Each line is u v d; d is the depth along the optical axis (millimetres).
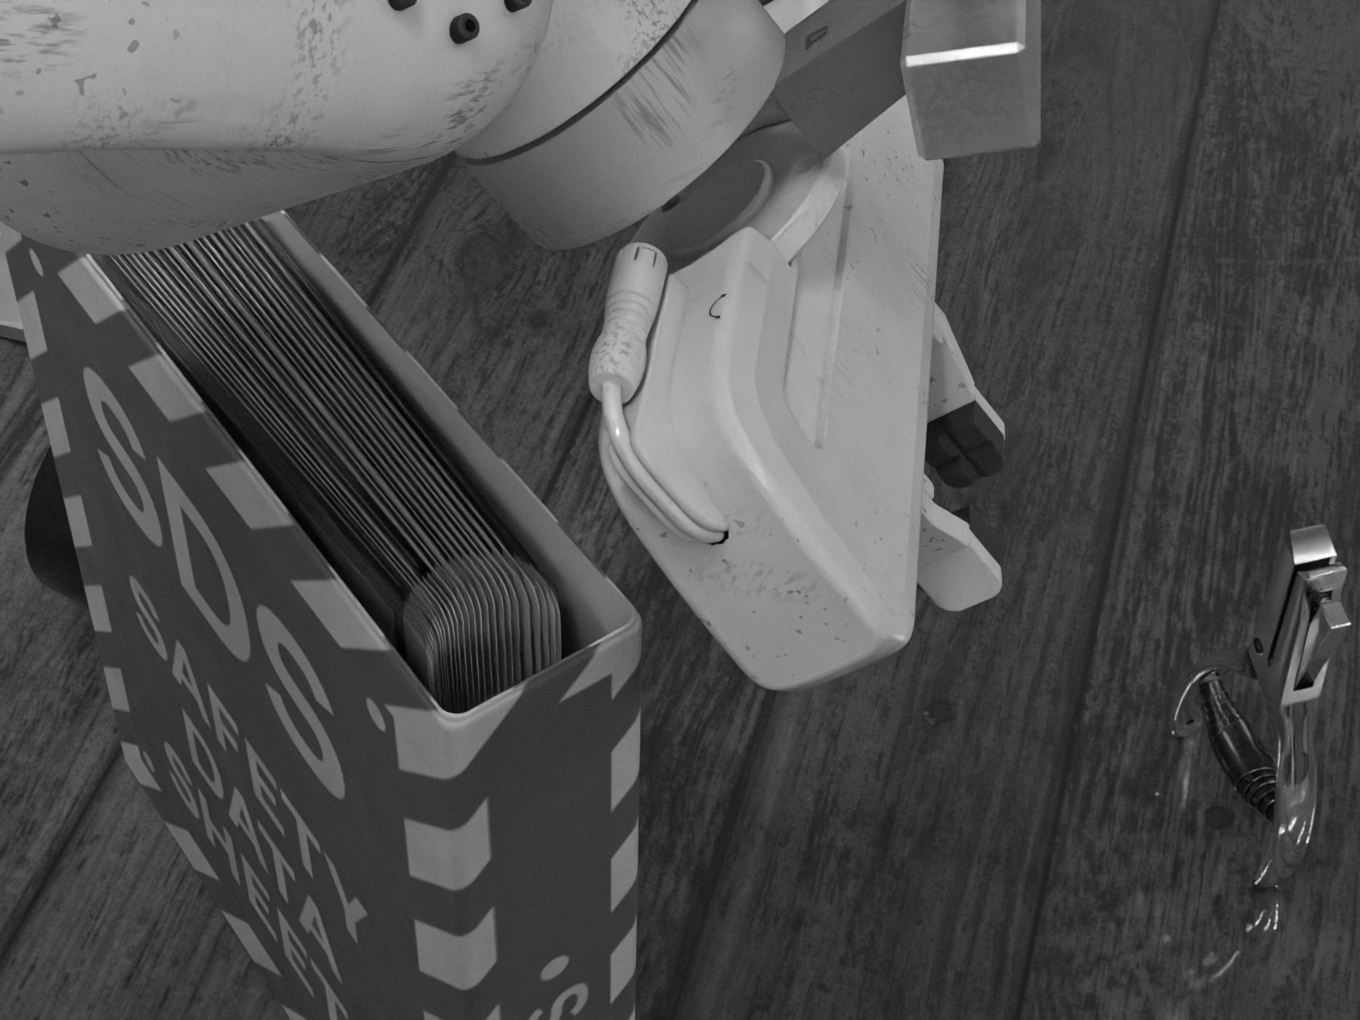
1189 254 1064
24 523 944
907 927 803
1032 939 799
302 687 582
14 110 341
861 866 821
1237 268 1057
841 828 833
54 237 460
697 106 489
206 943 799
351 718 554
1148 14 1204
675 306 488
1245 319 1031
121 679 794
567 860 553
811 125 506
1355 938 799
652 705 874
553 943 573
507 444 976
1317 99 1150
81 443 695
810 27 510
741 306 483
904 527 497
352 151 381
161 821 837
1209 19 1201
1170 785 846
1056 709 872
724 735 864
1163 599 912
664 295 488
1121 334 1025
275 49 362
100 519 716
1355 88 1157
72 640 899
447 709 543
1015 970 790
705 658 891
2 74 338
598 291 1047
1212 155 1118
